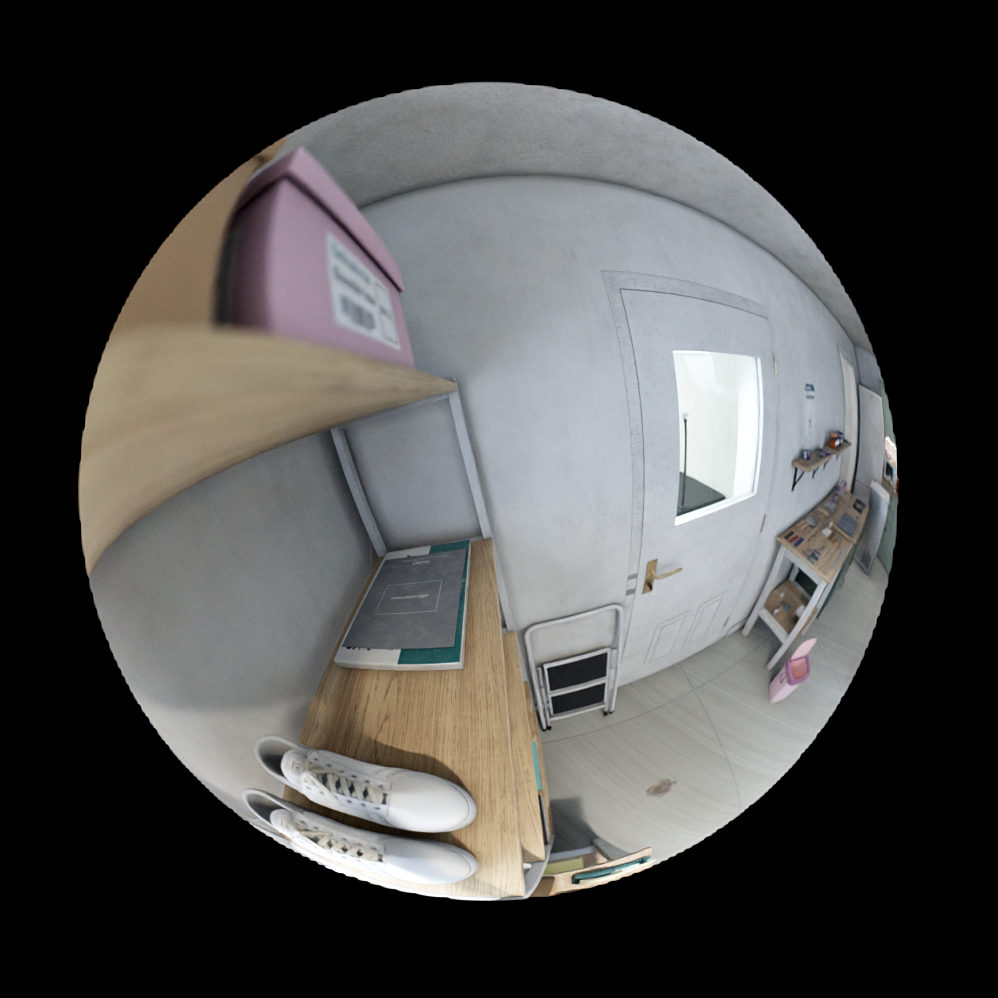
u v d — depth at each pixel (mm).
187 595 173
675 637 1097
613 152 203
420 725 274
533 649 1017
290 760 116
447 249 502
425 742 247
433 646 395
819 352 487
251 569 319
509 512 774
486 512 716
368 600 533
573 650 1039
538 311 577
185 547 192
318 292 75
